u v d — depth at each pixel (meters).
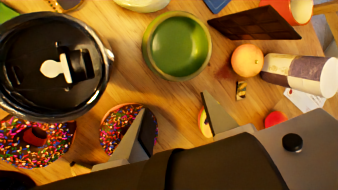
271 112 0.428
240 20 0.263
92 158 0.295
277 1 0.339
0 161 0.244
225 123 0.087
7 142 0.211
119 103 0.306
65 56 0.102
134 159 0.086
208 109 0.103
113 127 0.262
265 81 0.422
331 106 0.571
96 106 0.292
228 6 0.370
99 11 0.280
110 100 0.300
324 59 0.280
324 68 0.270
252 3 0.393
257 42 0.408
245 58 0.334
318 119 0.052
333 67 0.281
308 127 0.051
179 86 0.346
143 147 0.101
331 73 0.281
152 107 0.330
